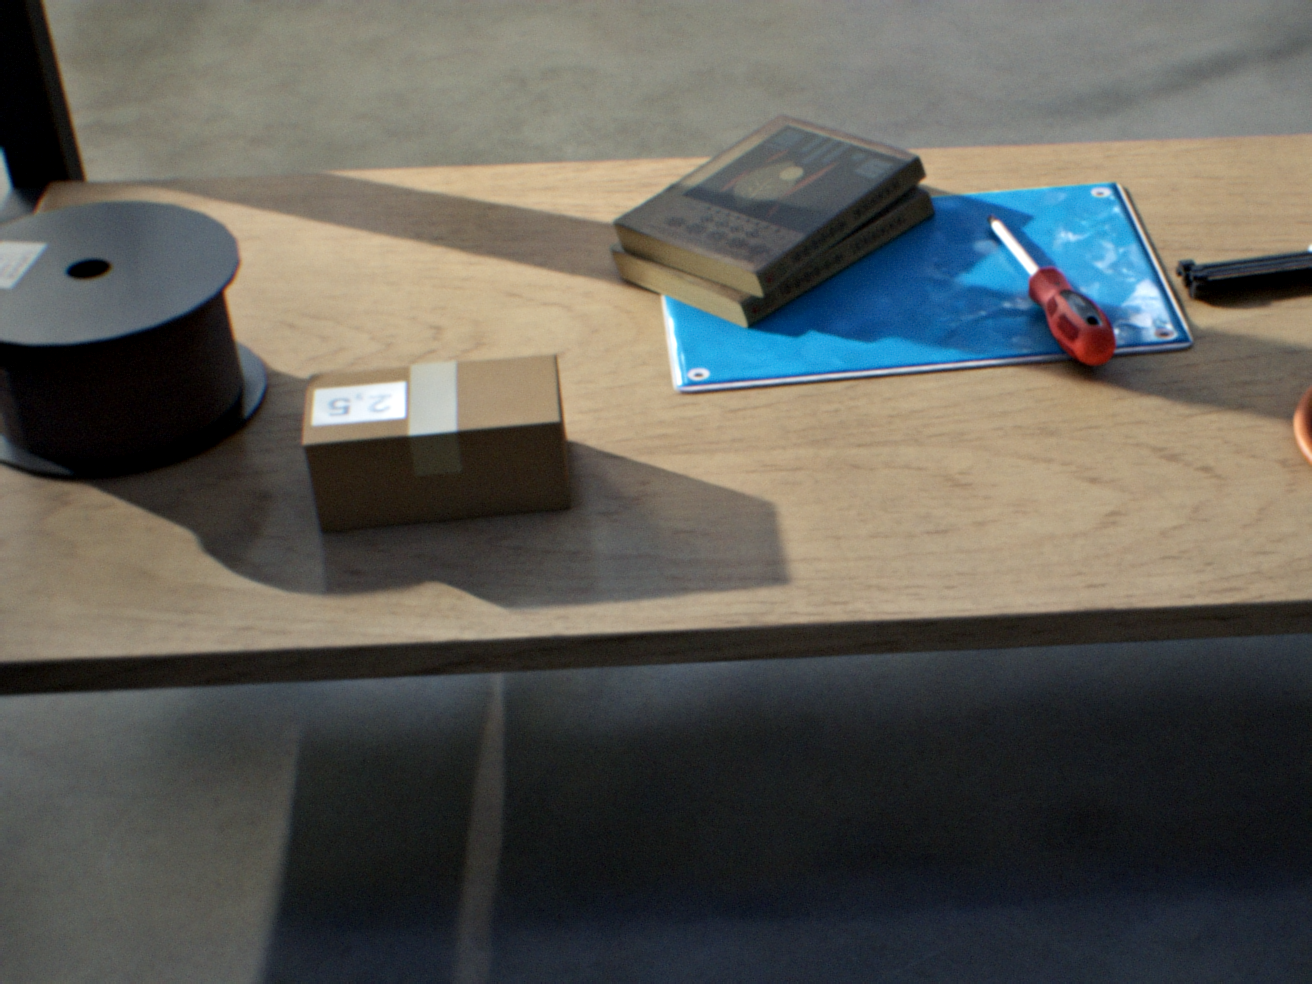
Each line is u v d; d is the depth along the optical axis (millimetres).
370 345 1435
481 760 1478
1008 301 1465
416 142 2144
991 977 1329
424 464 1267
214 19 2359
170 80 2250
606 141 2142
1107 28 2325
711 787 1456
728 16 2355
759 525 1285
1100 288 1476
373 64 2274
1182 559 1257
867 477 1320
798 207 1494
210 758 1481
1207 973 1330
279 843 1420
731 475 1322
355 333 1446
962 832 1423
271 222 1557
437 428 1260
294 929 1363
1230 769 1465
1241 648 1559
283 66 2272
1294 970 1332
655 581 1246
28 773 1472
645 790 1455
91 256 1347
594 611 1226
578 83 2237
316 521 1291
